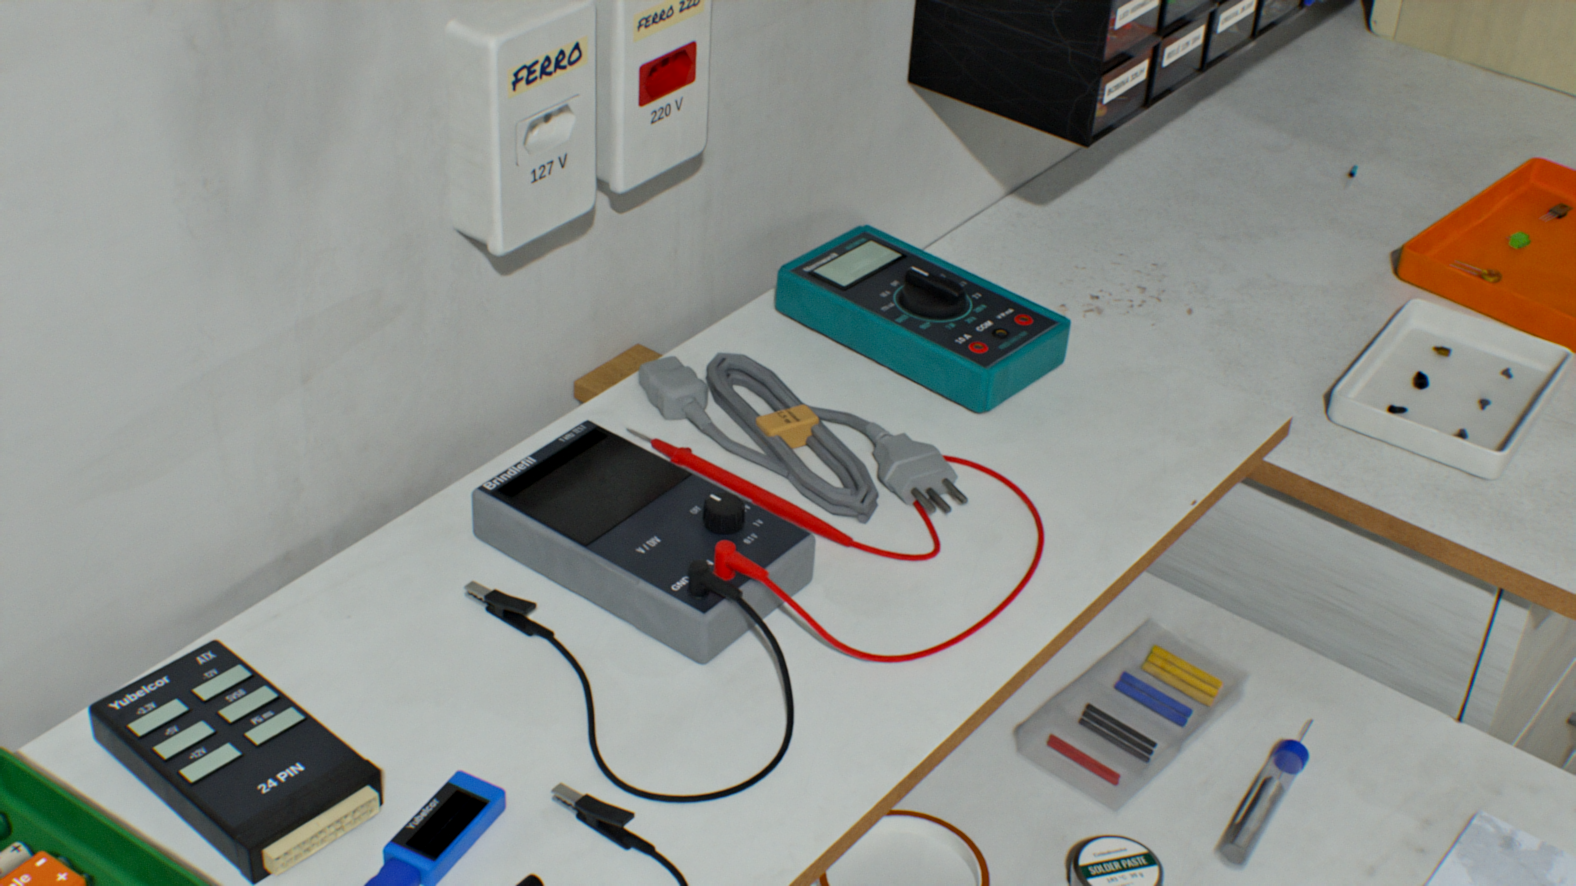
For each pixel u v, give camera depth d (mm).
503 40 959
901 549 1029
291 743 864
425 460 1088
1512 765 1137
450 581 991
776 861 851
